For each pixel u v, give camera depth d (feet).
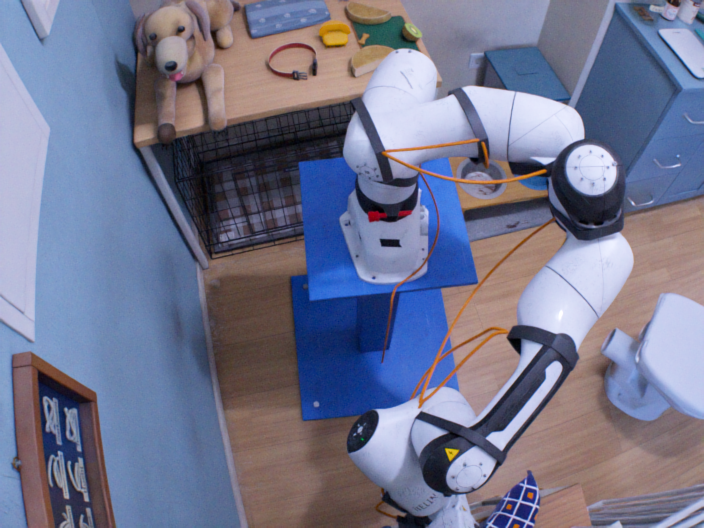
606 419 5.574
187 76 4.236
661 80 4.557
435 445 2.063
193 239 5.845
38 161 2.288
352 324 6.123
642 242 6.651
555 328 2.112
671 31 4.557
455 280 3.521
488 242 6.648
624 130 5.482
